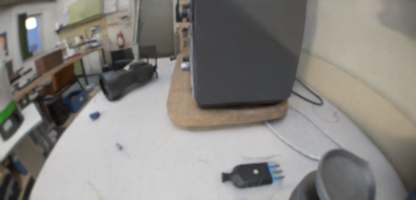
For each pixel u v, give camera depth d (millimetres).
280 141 219
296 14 160
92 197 120
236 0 147
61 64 934
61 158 155
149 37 3291
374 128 179
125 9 2741
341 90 287
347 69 271
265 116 238
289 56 194
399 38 83
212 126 254
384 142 144
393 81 128
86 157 171
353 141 196
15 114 176
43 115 1429
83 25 2665
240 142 221
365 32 182
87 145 193
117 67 2442
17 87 489
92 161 168
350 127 234
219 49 178
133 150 199
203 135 235
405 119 89
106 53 3048
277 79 212
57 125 1103
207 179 166
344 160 60
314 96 362
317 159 175
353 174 50
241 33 170
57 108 1053
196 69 189
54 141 896
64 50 2385
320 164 57
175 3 2953
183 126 253
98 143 201
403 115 96
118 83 306
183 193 148
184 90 297
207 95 210
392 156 112
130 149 200
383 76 157
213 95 211
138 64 370
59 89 1498
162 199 139
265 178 149
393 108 125
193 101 260
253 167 163
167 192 147
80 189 123
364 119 212
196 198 143
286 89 224
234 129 248
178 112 230
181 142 220
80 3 2112
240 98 220
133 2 2736
